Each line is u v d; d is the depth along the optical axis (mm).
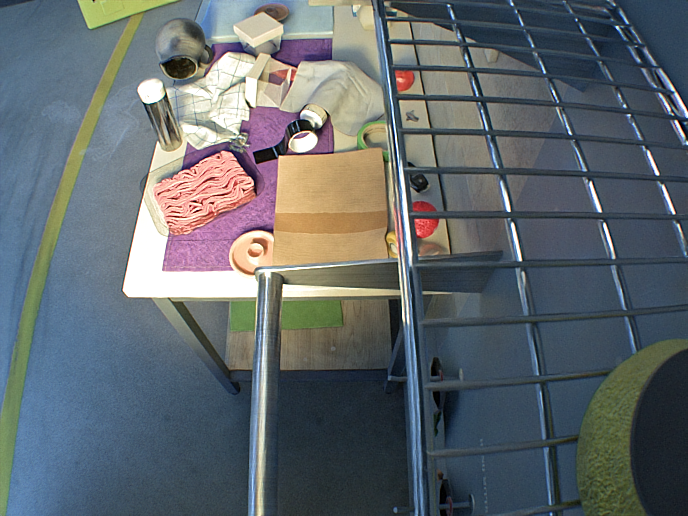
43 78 2530
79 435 1538
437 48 987
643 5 251
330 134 1060
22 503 1393
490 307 633
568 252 402
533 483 453
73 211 2023
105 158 2174
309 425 1582
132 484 1463
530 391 484
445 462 960
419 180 982
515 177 580
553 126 420
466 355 754
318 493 1469
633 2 262
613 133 315
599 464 121
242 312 1579
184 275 894
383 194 970
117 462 1499
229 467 1508
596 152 343
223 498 1455
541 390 155
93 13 2641
